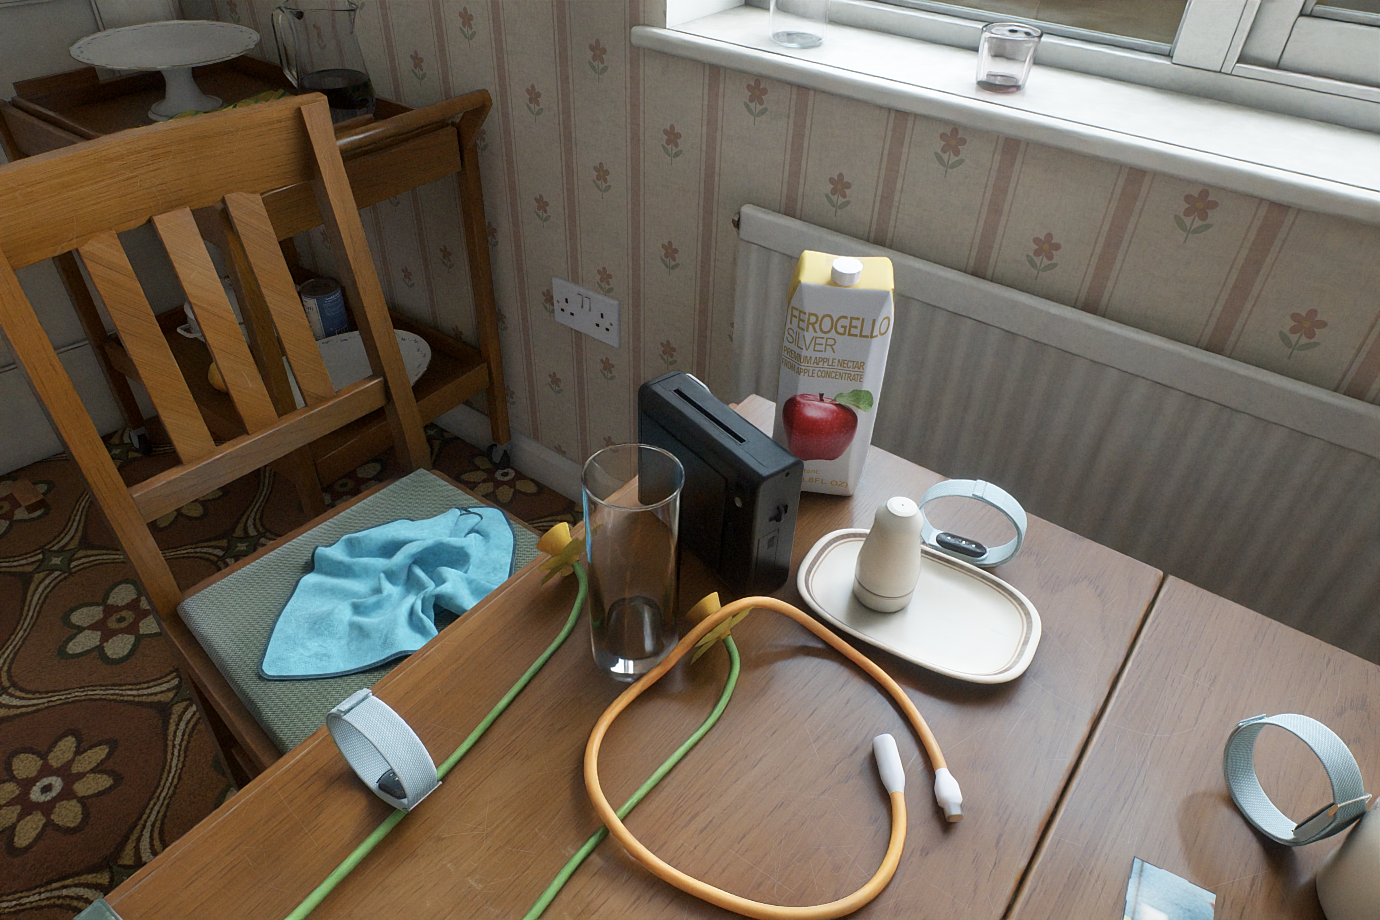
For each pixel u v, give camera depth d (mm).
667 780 545
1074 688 607
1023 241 1036
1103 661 625
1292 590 993
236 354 1009
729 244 1296
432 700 584
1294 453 920
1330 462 904
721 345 1403
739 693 596
